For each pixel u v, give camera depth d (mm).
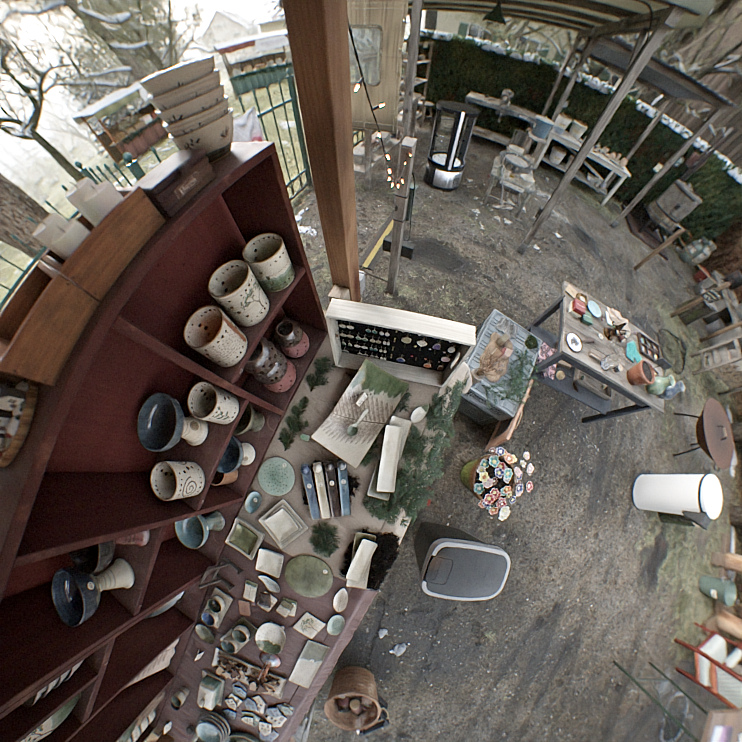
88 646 190
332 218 496
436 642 1192
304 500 810
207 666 541
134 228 208
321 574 726
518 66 2154
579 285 2209
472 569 915
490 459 1173
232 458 744
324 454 877
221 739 378
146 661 350
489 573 905
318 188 426
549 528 1461
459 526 1498
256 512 799
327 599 698
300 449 881
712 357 1680
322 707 964
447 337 670
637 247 2625
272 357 702
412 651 1169
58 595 205
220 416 538
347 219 506
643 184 2535
